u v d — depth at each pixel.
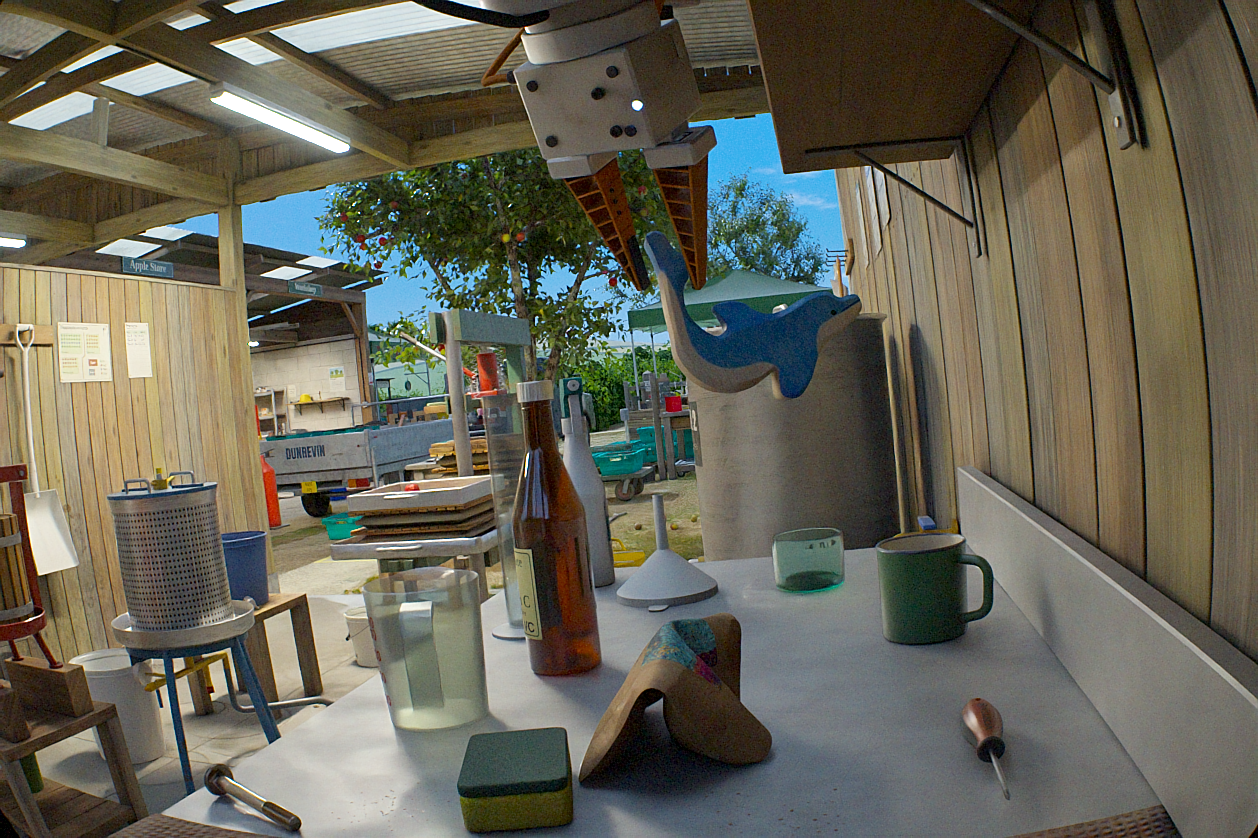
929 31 0.681
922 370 1.914
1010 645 0.757
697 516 7.908
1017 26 0.490
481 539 3.481
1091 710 0.574
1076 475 0.739
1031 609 0.801
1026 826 0.434
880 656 0.788
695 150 0.465
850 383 1.903
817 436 1.883
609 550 1.234
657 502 1.128
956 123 0.980
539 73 0.456
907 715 0.638
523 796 0.519
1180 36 0.375
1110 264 0.587
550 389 0.859
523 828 0.520
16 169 5.776
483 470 4.489
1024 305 0.889
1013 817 0.448
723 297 15.663
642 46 0.440
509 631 1.000
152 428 4.737
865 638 0.850
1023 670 0.687
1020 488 0.987
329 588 6.010
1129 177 0.518
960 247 1.237
